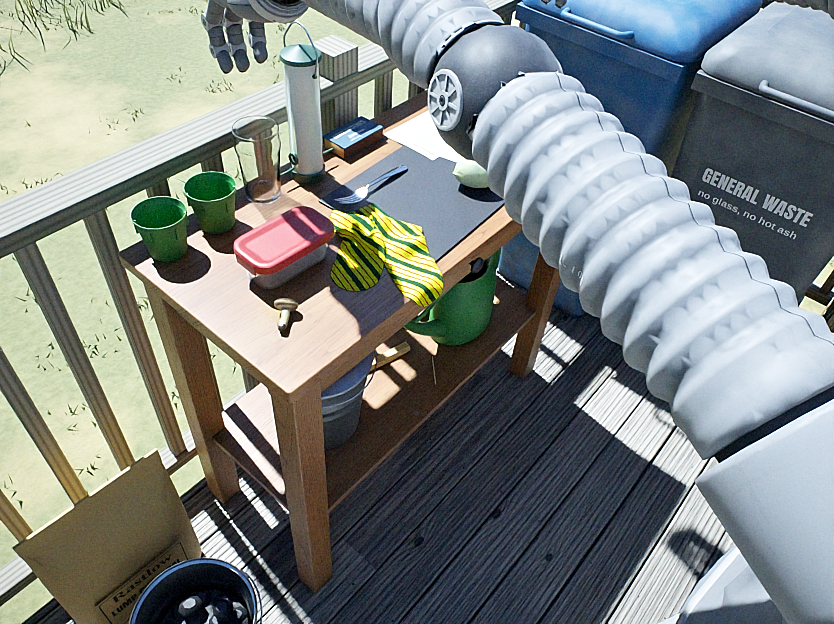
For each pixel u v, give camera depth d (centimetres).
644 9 158.8
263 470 150.9
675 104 168.9
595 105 48.1
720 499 36.3
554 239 45.1
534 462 192.0
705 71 153.6
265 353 103.9
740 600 63.1
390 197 132.8
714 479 36.1
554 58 51.6
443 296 170.3
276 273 114.8
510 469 189.3
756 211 165.3
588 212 42.8
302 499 128.3
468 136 51.7
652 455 195.4
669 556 174.4
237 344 104.8
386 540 172.6
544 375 214.1
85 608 137.2
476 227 128.5
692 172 171.0
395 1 57.2
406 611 160.7
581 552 173.7
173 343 130.2
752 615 58.0
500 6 174.8
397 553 170.4
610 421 203.0
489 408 203.5
